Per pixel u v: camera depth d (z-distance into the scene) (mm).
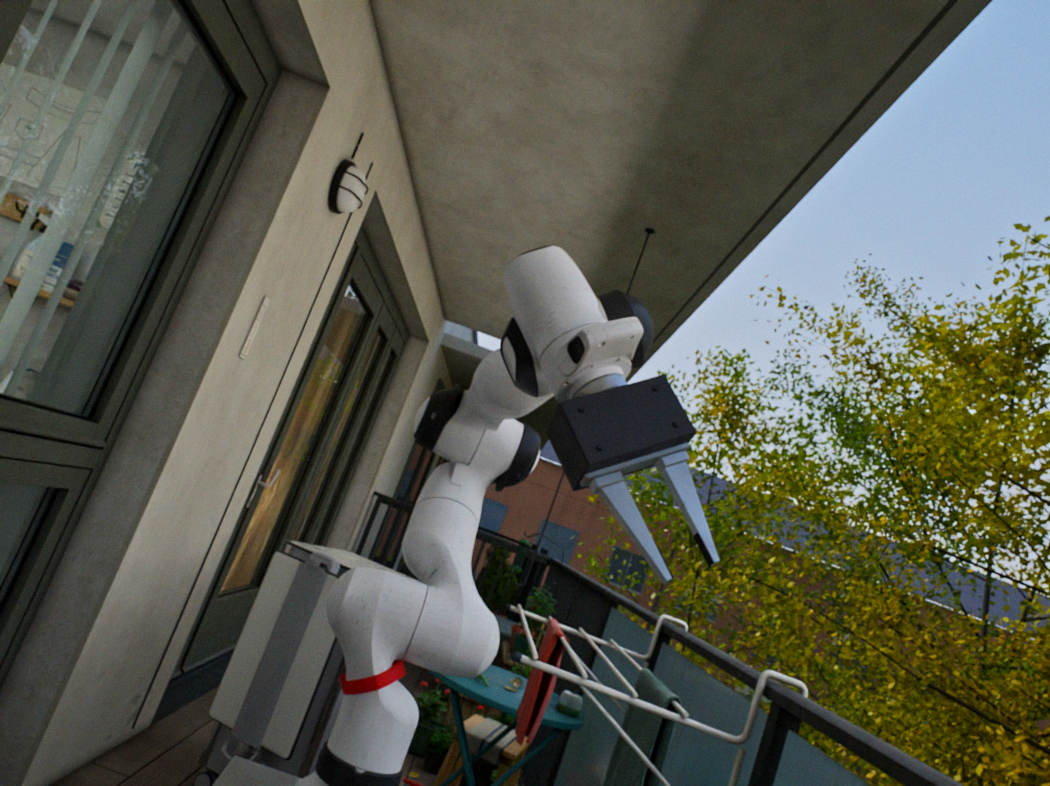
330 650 2451
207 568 2966
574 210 3524
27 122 2935
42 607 2219
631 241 3626
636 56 2340
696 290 3915
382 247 4118
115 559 2244
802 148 2485
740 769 1278
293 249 2666
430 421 1224
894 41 1943
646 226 3418
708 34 2144
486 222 4049
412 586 1088
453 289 5503
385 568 2990
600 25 2265
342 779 1017
